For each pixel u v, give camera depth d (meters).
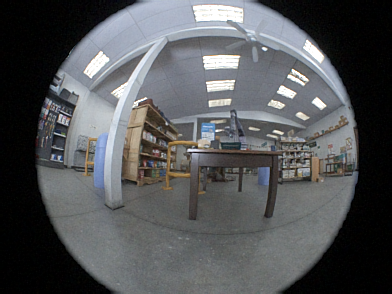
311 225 0.281
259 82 2.986
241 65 2.323
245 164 0.884
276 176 0.803
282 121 4.897
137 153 2.113
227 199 1.577
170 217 0.883
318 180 1.429
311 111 2.863
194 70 2.658
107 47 0.737
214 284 0.159
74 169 1.539
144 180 2.173
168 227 0.691
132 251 0.305
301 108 3.257
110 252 0.204
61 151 1.005
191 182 0.932
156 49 1.102
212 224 0.791
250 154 0.889
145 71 1.077
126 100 0.901
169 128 3.942
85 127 2.092
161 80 2.905
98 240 0.230
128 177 2.029
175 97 4.042
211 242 0.524
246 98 4.222
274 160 0.829
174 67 2.431
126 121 0.967
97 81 1.607
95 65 1.043
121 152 0.935
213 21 0.830
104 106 2.860
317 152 3.389
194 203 0.898
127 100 0.917
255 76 2.709
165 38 1.182
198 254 0.400
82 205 0.455
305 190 1.235
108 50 0.864
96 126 2.656
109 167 0.782
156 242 0.465
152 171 2.739
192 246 0.478
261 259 0.259
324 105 1.710
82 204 0.469
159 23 0.747
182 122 5.923
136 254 0.294
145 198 1.326
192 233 0.640
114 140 0.823
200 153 0.965
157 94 3.631
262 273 0.147
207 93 3.958
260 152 0.834
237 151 0.872
